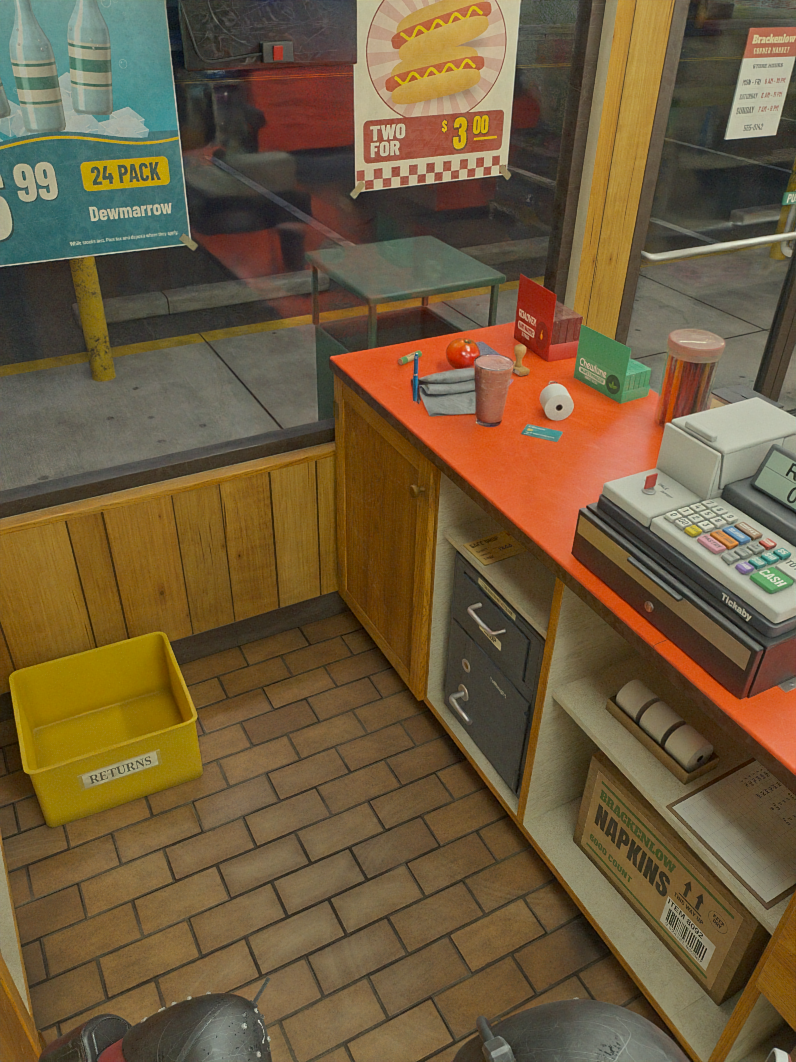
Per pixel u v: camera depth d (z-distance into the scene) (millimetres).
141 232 1958
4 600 2205
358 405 2194
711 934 1625
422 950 1879
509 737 2018
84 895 1969
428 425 1951
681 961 1737
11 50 1663
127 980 1811
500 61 2152
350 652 2658
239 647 2666
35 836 2094
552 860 1935
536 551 1593
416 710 2464
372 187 2166
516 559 1938
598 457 1847
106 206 1893
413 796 2217
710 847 1463
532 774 1913
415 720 2433
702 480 1427
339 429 2354
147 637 2376
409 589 2215
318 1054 1698
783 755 1176
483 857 2073
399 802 2200
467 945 1890
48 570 2220
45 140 1771
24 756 2021
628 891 1833
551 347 2238
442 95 2127
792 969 1277
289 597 2671
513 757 2026
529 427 1951
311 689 2524
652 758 1624
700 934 1655
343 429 2332
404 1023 1751
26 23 1652
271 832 2118
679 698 1755
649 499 1425
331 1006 1776
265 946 1879
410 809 2183
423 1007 1778
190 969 1833
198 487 2302
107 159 1845
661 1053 328
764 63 2545
